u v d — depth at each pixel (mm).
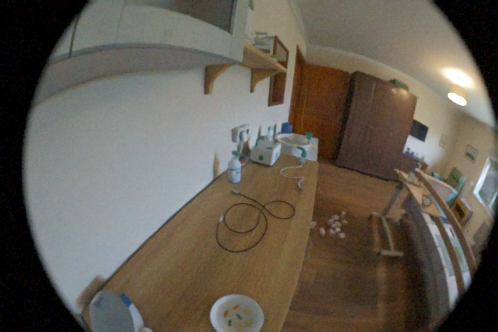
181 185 532
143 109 298
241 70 687
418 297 436
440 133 1697
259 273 358
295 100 2984
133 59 139
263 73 770
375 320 485
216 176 771
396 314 428
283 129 1560
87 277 112
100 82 147
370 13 632
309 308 755
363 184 2386
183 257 364
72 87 79
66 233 92
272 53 978
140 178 344
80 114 126
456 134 1317
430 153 2064
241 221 531
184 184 548
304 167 941
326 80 2491
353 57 2147
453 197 1208
